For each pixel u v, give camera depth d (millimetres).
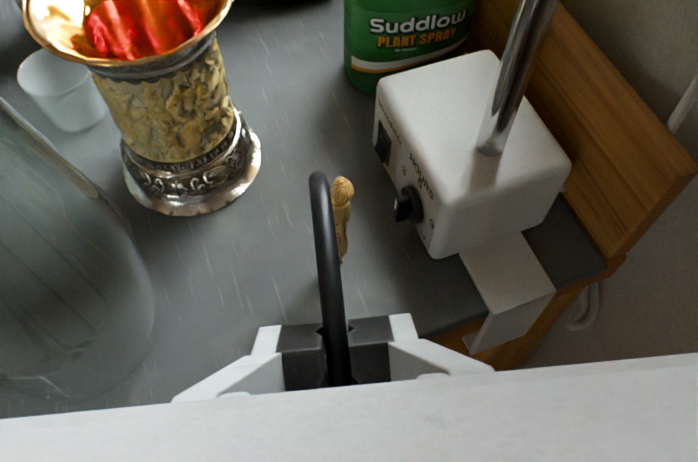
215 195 357
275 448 73
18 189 363
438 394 82
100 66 260
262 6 455
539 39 238
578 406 76
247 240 347
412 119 316
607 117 304
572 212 362
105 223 351
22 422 85
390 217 357
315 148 383
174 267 337
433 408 79
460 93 327
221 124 330
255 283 332
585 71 309
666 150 279
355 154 381
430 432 74
